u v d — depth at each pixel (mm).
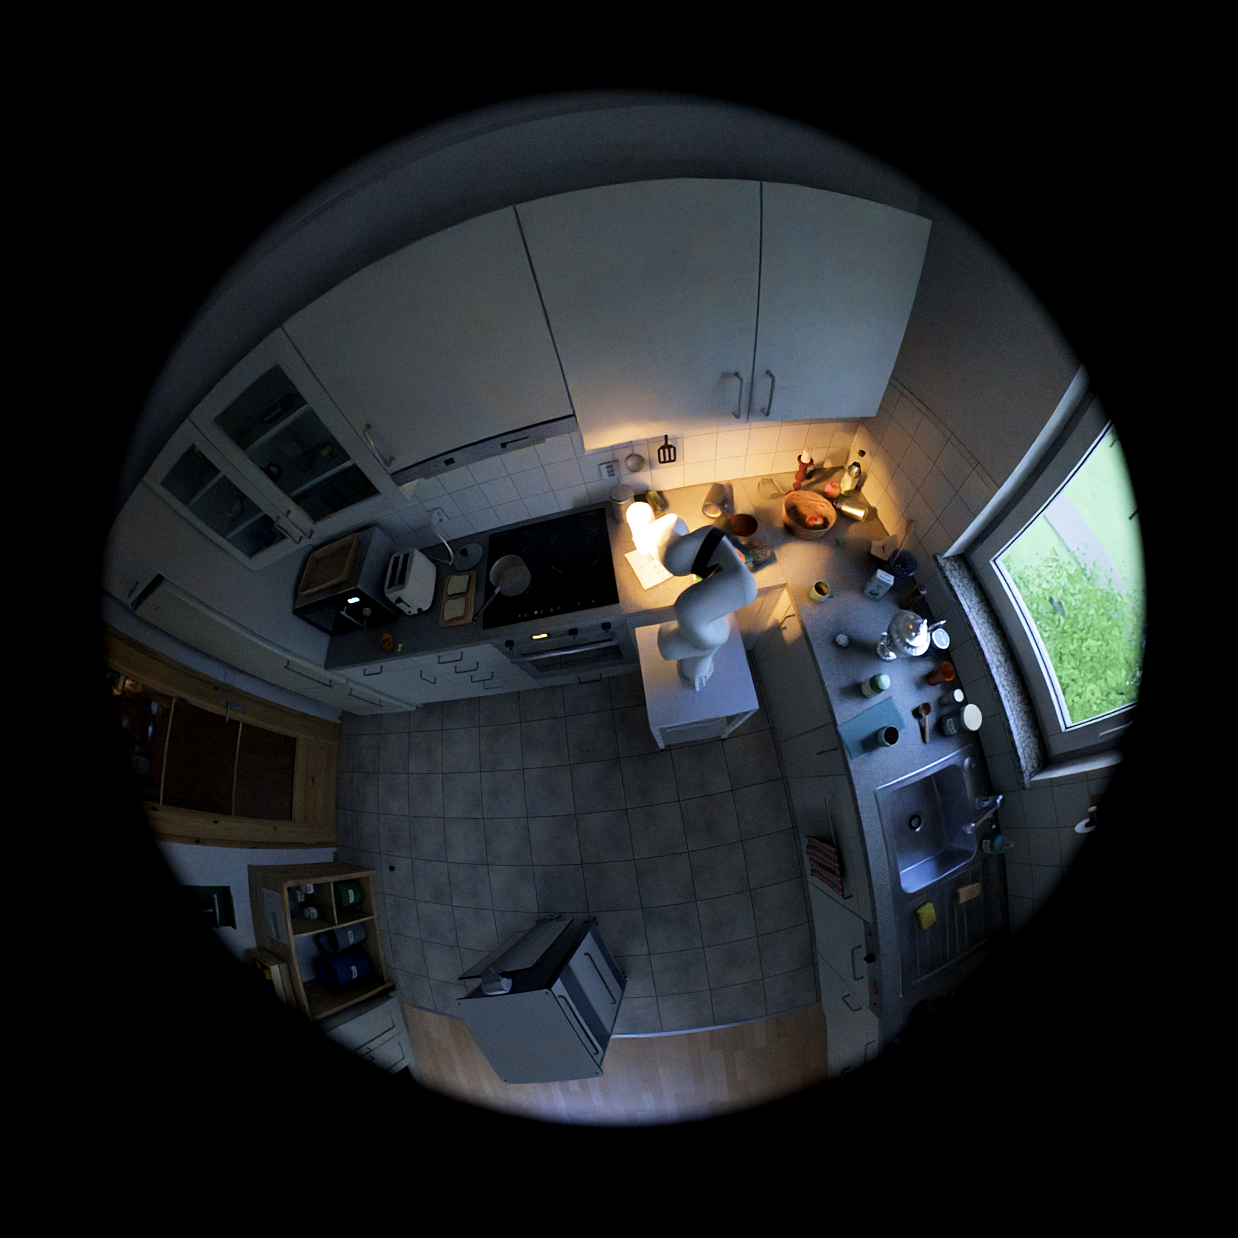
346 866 1631
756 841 1591
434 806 1904
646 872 1601
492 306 571
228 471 666
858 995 672
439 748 2091
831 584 1262
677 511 1539
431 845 1779
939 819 893
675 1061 947
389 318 524
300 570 1374
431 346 615
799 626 1297
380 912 1544
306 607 1272
